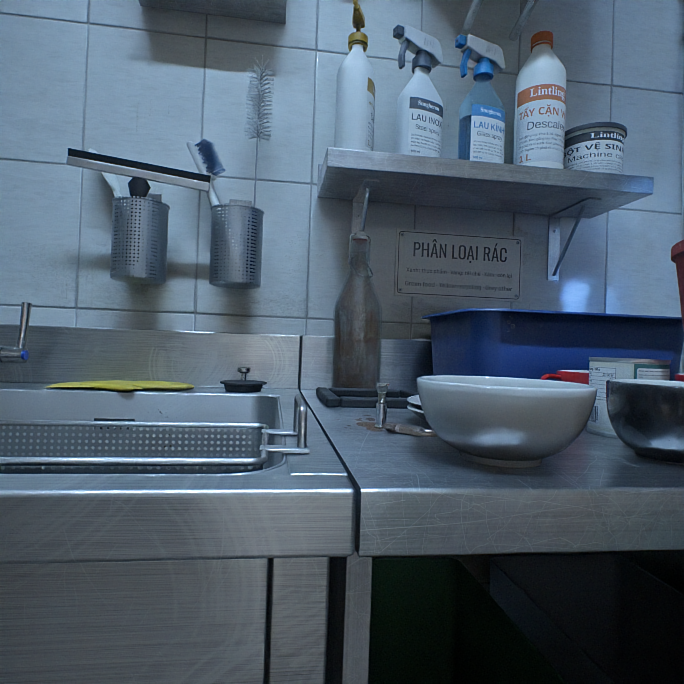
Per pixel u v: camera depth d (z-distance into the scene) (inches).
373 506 11.43
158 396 30.67
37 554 10.43
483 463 14.34
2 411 29.44
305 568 12.23
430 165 31.26
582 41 40.01
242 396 31.37
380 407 19.90
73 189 34.65
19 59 34.20
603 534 12.22
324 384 36.12
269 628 12.12
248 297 36.26
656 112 40.89
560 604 33.36
